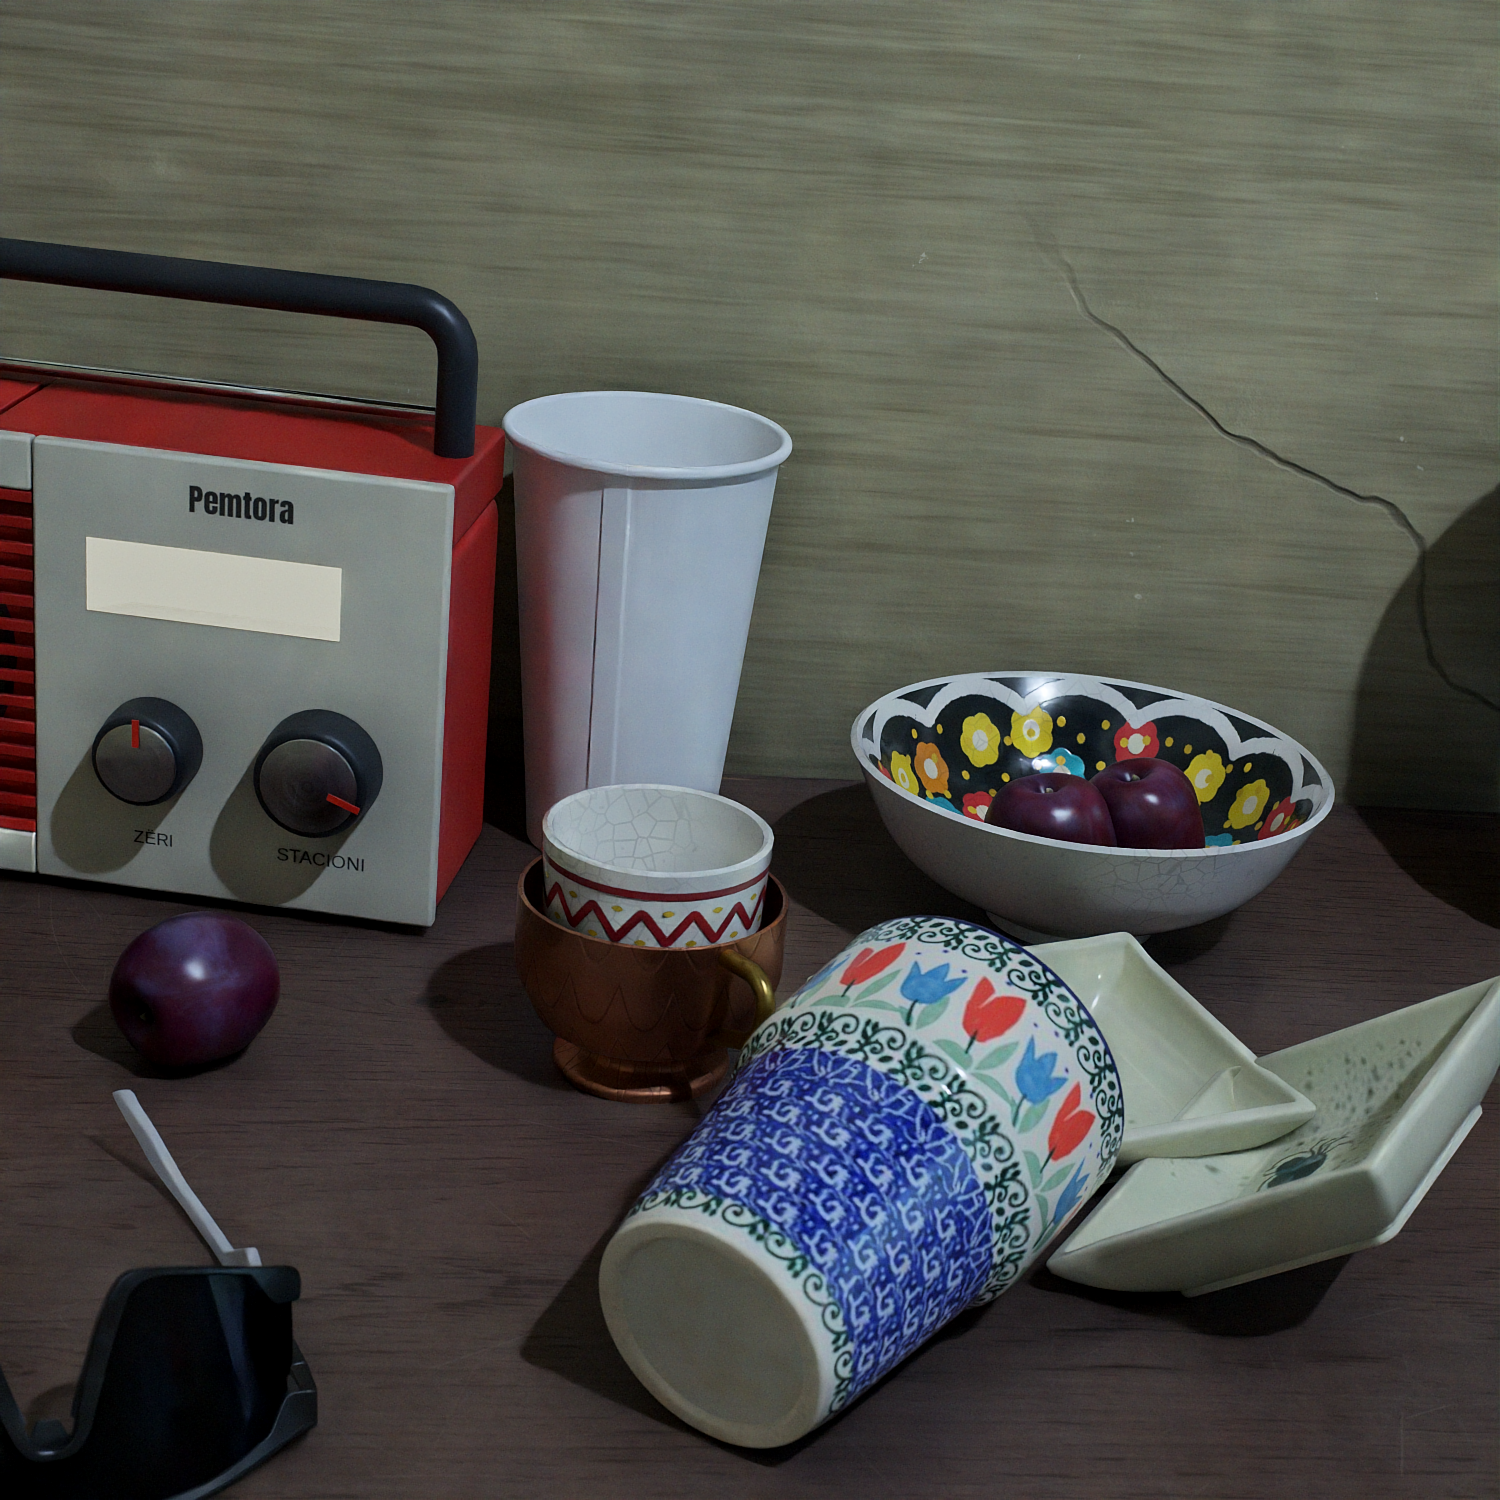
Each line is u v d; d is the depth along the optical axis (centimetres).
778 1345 59.0
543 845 74.2
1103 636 96.8
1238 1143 72.8
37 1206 67.9
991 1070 62.6
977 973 64.5
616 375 92.2
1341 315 93.1
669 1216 59.1
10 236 89.2
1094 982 79.8
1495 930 90.6
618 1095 75.0
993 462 94.2
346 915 83.3
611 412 90.5
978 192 90.7
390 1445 60.2
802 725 97.3
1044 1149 63.0
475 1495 58.9
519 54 88.1
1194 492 95.1
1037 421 93.8
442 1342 64.0
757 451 89.1
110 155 88.5
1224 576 96.3
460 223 90.0
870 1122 60.9
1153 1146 71.0
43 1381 61.3
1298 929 89.3
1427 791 99.9
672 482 83.1
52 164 88.4
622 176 89.8
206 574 79.9
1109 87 89.7
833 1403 59.3
